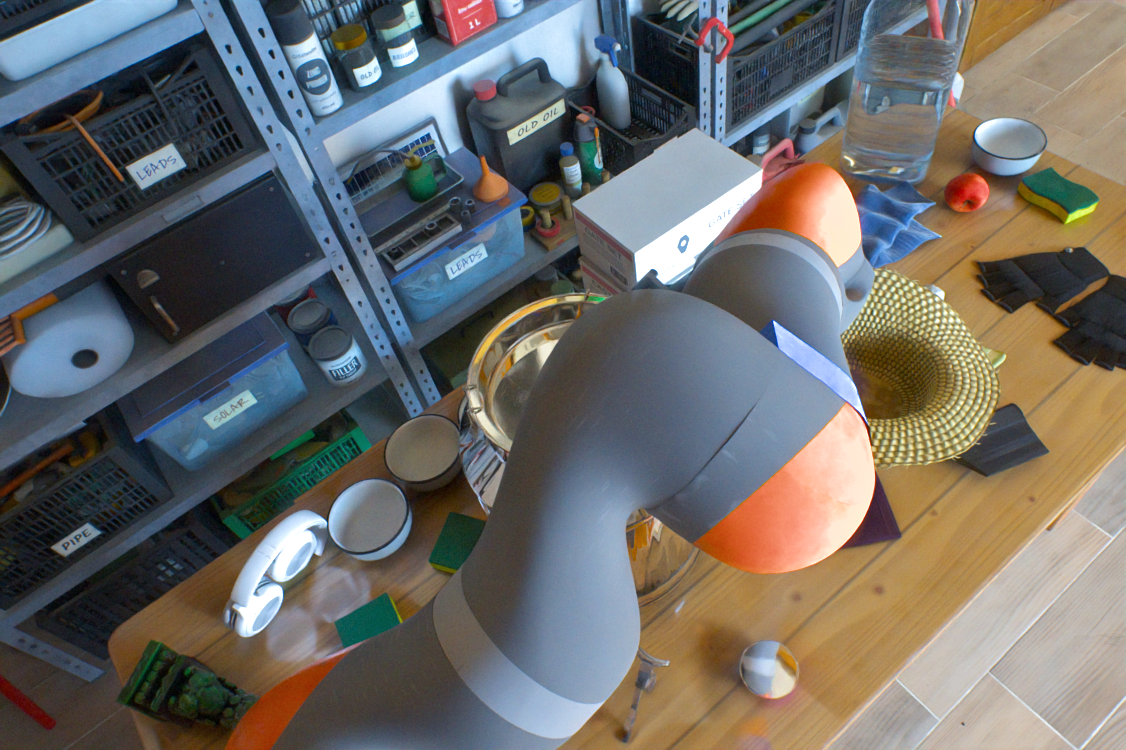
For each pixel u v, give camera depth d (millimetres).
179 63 1306
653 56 2251
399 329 1834
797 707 941
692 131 1279
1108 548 1752
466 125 2107
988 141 1451
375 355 1914
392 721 524
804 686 954
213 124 1332
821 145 1540
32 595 1644
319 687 568
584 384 475
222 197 1405
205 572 1161
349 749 542
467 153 1983
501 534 503
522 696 490
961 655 1661
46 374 1390
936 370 1101
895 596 1003
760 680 941
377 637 578
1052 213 1353
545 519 484
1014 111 2663
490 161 2070
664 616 1029
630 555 889
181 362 1698
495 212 1832
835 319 611
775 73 2174
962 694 1616
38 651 1723
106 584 1777
